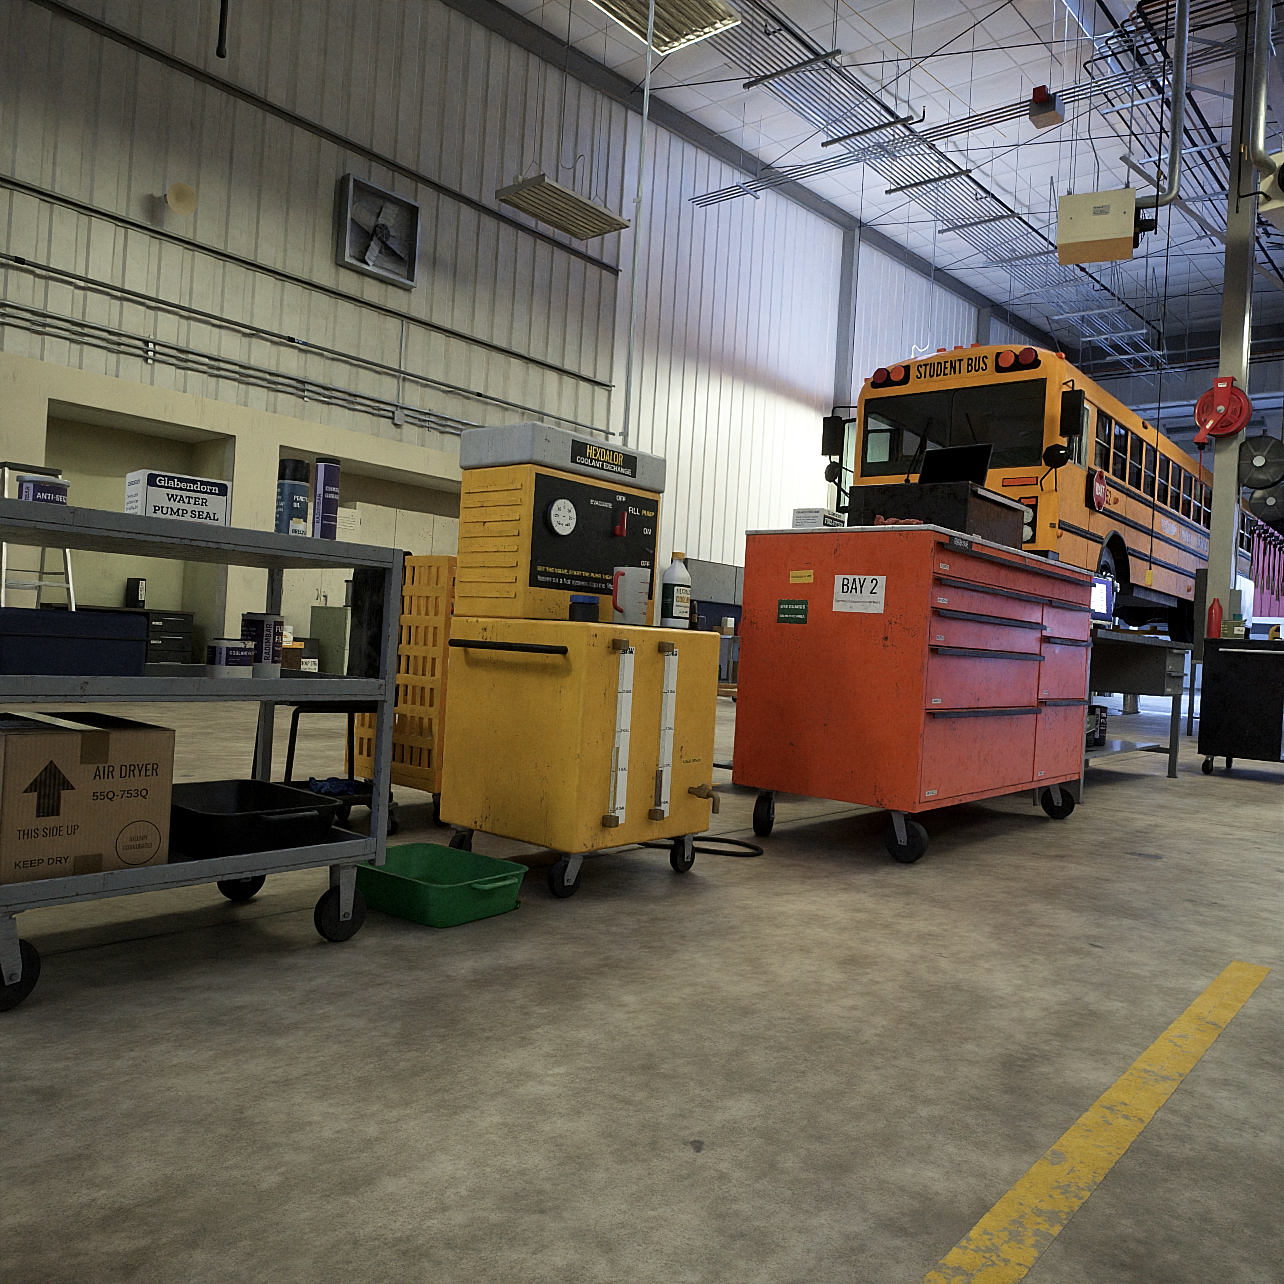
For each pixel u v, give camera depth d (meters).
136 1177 1.283
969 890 3.178
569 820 2.754
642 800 2.949
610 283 13.581
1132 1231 1.294
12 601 8.291
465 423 11.767
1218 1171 1.463
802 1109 1.589
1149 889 3.343
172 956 2.125
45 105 8.315
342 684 2.225
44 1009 1.802
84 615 1.879
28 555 8.366
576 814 2.745
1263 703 7.120
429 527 12.154
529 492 2.927
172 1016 1.807
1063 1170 1.441
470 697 3.034
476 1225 1.225
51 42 8.337
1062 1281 1.180
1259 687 7.140
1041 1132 1.556
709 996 2.079
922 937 2.611
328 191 10.320
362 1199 1.266
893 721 3.510
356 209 10.465
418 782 3.638
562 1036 1.825
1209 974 2.429
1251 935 2.820
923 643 3.451
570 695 2.770
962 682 3.703
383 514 11.648
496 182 12.029
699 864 3.329
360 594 3.863
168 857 2.154
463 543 3.098
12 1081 1.521
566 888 2.794
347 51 10.436
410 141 11.051
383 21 10.721
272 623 2.365
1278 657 7.073
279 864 2.127
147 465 9.947
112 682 1.854
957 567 3.624
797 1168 1.406
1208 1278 1.201
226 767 4.854
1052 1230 1.285
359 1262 1.140
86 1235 1.157
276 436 10.008
